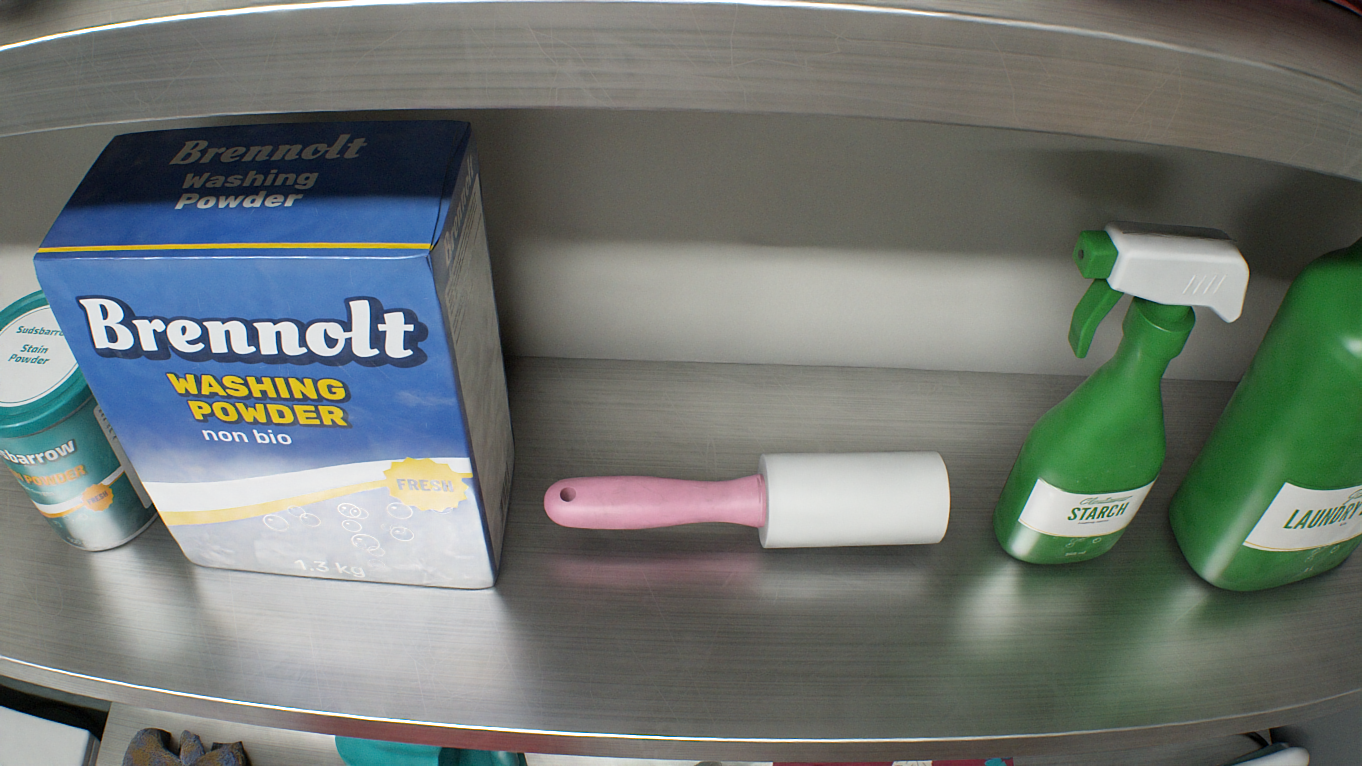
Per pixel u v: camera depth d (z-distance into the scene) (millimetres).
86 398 473
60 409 460
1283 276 574
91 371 423
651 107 225
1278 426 448
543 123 529
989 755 496
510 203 570
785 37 209
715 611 532
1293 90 204
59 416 462
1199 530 526
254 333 400
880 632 523
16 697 1247
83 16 212
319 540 513
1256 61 201
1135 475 488
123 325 400
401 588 540
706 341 645
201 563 542
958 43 207
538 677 505
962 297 607
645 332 641
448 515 489
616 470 597
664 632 524
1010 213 557
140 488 543
